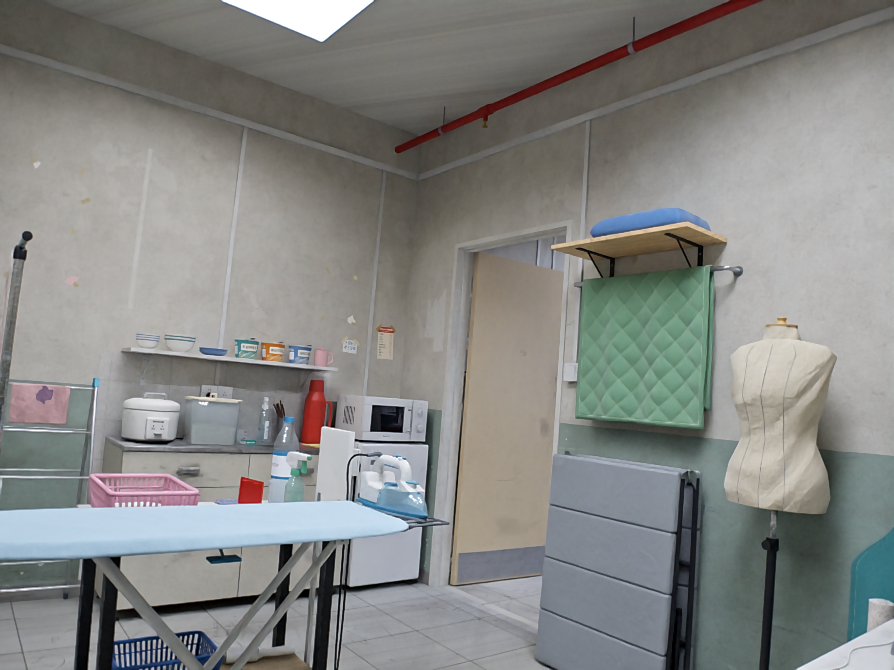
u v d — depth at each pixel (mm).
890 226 2142
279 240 3826
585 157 3261
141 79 3351
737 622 2397
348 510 1806
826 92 2357
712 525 2528
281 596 2254
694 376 2566
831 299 2272
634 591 2482
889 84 2183
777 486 2064
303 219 3924
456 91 3764
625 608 2501
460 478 3952
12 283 1654
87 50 3186
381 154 4279
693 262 2731
